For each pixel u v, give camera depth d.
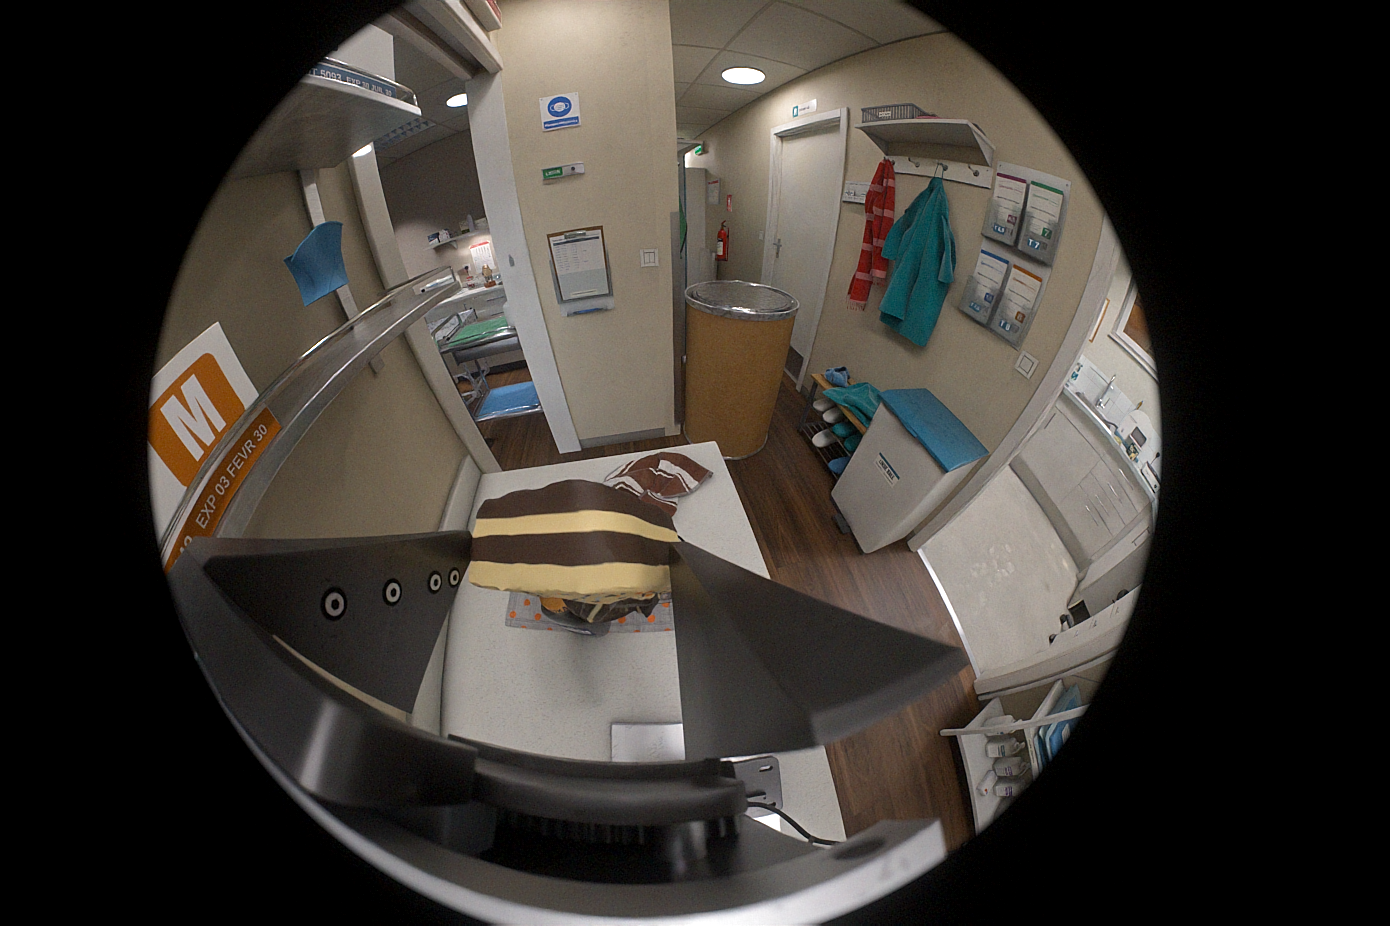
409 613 0.060
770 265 2.237
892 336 1.171
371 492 0.258
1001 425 0.646
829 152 1.102
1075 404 0.713
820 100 0.859
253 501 0.054
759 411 1.491
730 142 2.040
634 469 0.524
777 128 1.334
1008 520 1.109
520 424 2.083
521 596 0.367
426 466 0.384
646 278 1.195
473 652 0.302
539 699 0.266
